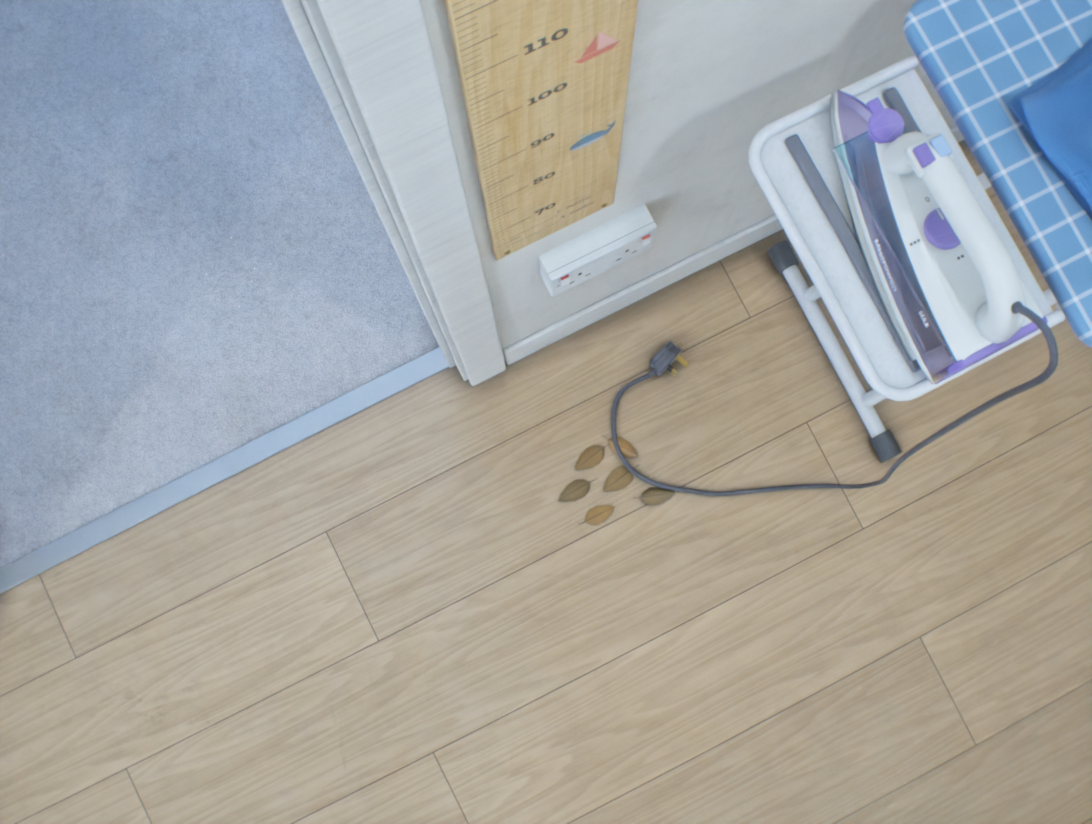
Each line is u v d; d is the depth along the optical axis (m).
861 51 1.400
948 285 1.092
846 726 1.962
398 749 1.954
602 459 2.019
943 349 1.169
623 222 1.563
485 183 1.186
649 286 1.993
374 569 1.992
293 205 2.075
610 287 1.910
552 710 1.963
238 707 1.961
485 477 2.014
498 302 1.673
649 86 1.189
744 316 2.052
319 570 1.992
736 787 1.948
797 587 1.992
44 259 2.061
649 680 1.970
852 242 1.175
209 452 2.017
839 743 1.958
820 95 1.487
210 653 1.973
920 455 2.022
